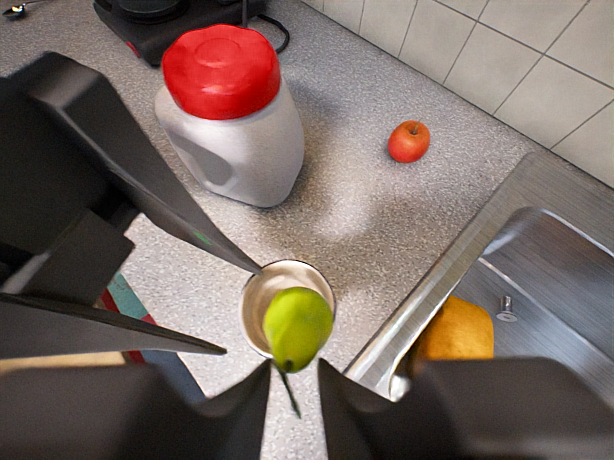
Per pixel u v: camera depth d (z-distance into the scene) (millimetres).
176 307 310
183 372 851
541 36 349
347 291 324
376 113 454
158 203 114
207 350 128
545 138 420
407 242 354
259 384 91
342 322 308
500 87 420
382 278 332
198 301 314
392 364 289
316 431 264
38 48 503
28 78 76
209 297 316
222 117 226
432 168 408
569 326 473
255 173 281
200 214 127
